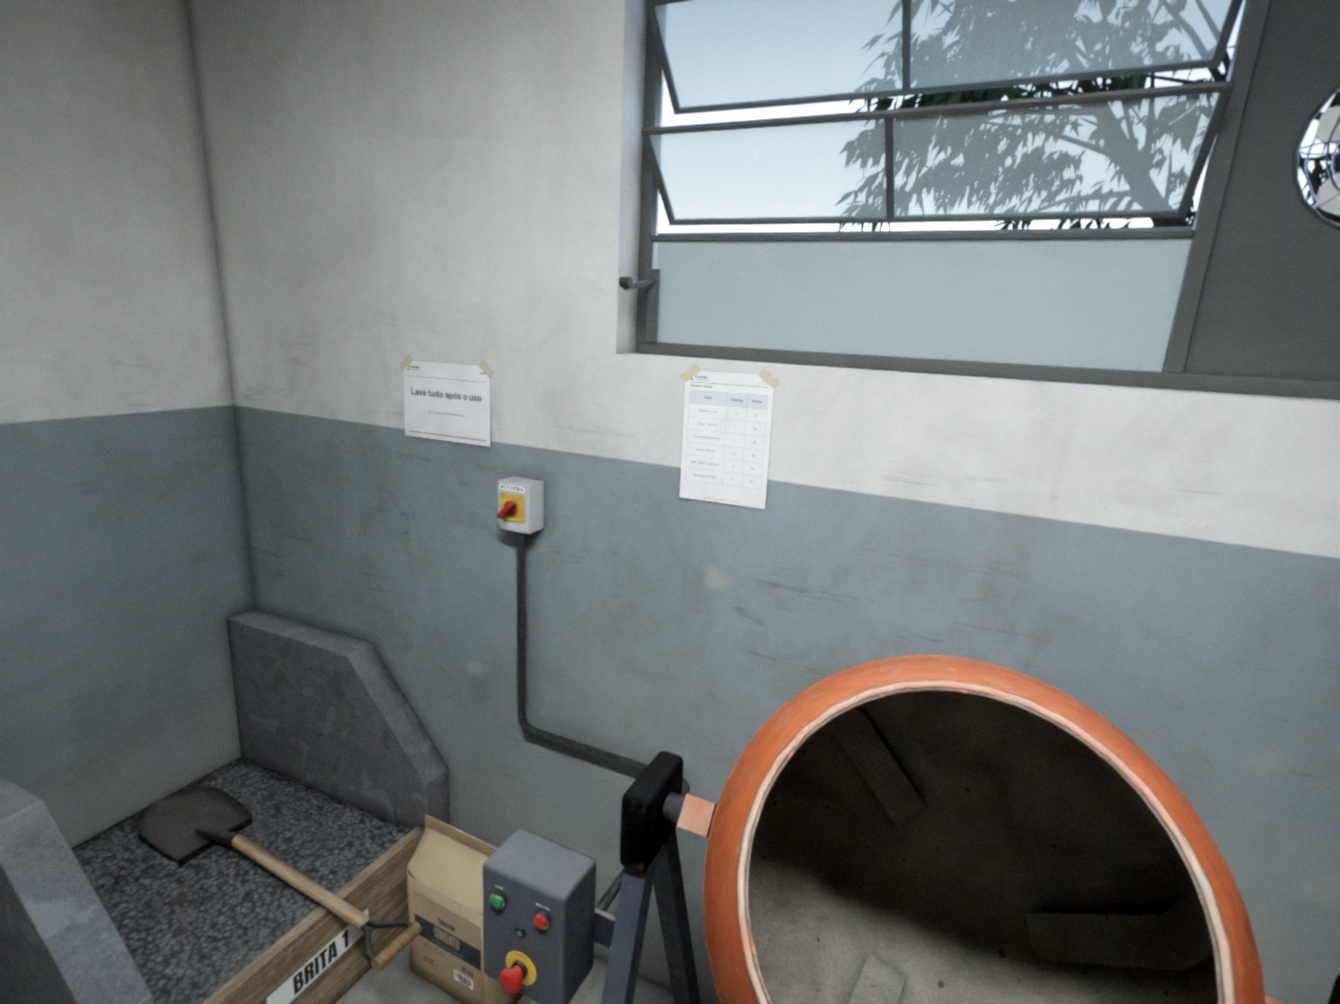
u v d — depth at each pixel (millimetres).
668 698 1822
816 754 1222
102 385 1973
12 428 1812
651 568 1765
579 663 1922
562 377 1761
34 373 1836
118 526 2059
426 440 1991
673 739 1842
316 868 2035
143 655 2174
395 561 2141
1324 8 1157
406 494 2065
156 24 1972
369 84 1826
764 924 1129
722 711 1762
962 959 1128
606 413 1729
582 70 1578
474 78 1695
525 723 1997
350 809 2279
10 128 1731
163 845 2080
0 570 1833
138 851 2078
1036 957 1093
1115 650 1364
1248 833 1334
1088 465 1319
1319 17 1161
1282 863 1322
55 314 1857
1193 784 1355
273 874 2007
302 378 2148
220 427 2281
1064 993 1054
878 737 1185
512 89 1659
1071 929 1052
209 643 2354
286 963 1773
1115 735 837
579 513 1823
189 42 2050
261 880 1986
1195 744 1340
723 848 848
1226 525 1251
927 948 1147
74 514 1958
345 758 2273
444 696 2170
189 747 2348
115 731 2137
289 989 1794
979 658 1473
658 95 1632
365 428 2081
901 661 971
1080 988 1041
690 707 1800
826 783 1230
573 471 1804
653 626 1797
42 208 1804
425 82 1754
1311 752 1268
